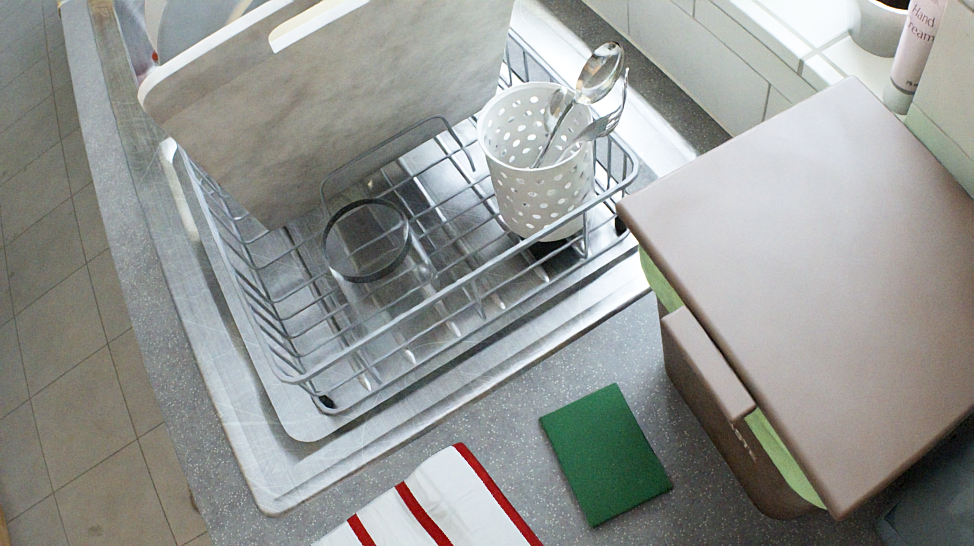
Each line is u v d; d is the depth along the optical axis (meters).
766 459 0.429
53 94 2.399
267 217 0.622
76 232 2.030
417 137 0.662
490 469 0.584
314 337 0.671
